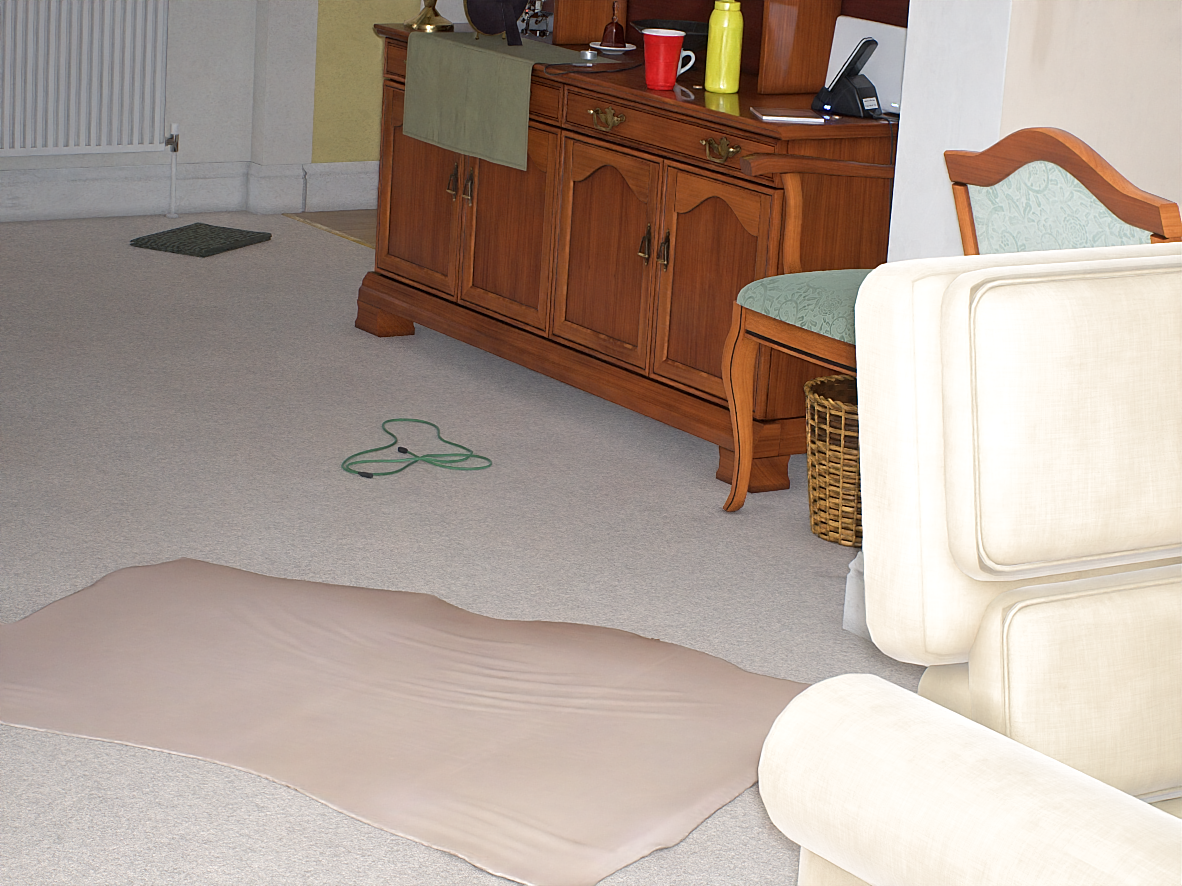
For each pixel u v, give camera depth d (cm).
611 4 729.9
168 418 659.5
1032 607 312.0
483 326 713.5
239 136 908.5
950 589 309.5
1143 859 272.5
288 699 485.3
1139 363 314.9
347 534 580.6
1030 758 292.8
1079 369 309.4
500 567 565.7
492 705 488.7
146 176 892.7
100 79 869.7
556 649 519.1
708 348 643.4
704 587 561.5
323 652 509.3
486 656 512.7
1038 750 311.5
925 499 308.7
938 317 307.2
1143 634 318.1
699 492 627.4
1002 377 305.7
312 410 674.8
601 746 473.3
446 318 726.6
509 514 601.7
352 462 631.0
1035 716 311.2
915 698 309.0
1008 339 305.5
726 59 654.4
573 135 678.0
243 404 676.1
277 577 549.3
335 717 478.4
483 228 714.3
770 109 631.5
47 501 589.6
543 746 471.6
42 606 525.1
